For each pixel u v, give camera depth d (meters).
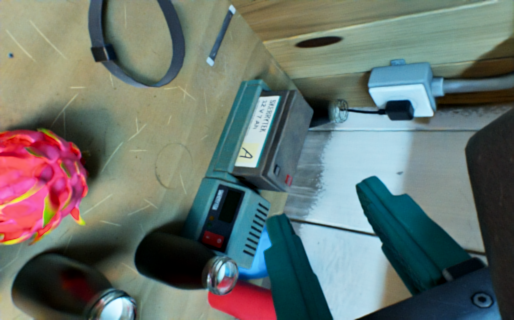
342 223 0.681
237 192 0.546
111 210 0.457
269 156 0.541
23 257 0.383
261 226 0.573
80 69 0.421
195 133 0.559
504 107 0.626
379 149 0.711
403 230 0.139
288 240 0.158
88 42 0.427
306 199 0.745
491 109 0.636
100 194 0.445
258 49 0.673
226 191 0.548
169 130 0.521
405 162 0.672
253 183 0.581
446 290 0.099
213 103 0.587
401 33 0.557
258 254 0.621
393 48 0.590
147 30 0.488
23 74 0.377
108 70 0.447
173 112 0.525
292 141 0.572
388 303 0.580
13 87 0.370
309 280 0.135
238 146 0.569
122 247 0.470
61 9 0.403
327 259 0.664
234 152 0.563
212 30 0.581
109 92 0.449
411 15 0.525
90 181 0.435
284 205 0.759
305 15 0.583
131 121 0.474
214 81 0.587
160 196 0.513
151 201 0.502
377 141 0.721
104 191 0.449
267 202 0.585
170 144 0.523
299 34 0.627
